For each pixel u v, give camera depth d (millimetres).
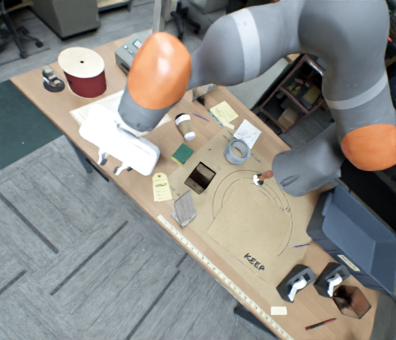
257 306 650
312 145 751
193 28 2562
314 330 683
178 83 389
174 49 359
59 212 1290
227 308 1405
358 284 822
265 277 694
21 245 1160
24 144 1372
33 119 1456
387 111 483
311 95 1866
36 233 1206
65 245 1232
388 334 1766
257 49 362
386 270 816
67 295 1143
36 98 671
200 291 1390
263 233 759
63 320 1096
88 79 660
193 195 728
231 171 826
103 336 1126
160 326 1235
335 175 823
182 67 373
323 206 804
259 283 683
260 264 707
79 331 1100
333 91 477
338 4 324
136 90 386
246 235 732
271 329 643
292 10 394
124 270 1287
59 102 693
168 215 670
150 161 474
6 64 1549
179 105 870
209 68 423
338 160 728
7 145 1334
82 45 1868
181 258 1434
